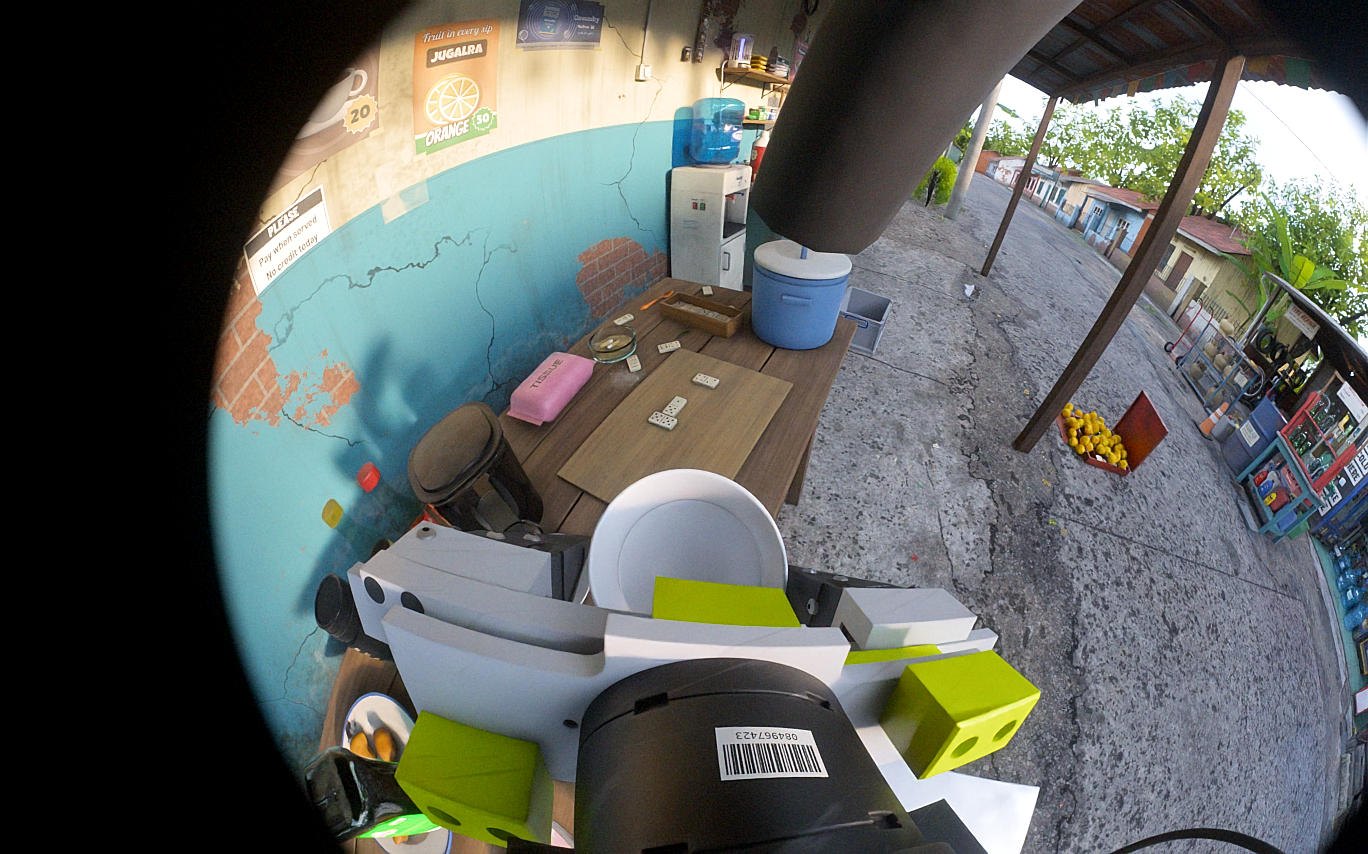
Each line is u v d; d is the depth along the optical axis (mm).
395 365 550
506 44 301
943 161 5488
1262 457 2182
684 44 933
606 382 649
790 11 1338
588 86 707
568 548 96
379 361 486
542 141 702
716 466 568
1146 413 1883
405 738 165
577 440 551
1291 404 4595
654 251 1689
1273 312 4378
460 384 837
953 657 80
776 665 60
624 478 518
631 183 1257
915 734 65
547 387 536
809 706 53
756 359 771
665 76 998
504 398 1072
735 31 1125
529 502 414
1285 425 1947
